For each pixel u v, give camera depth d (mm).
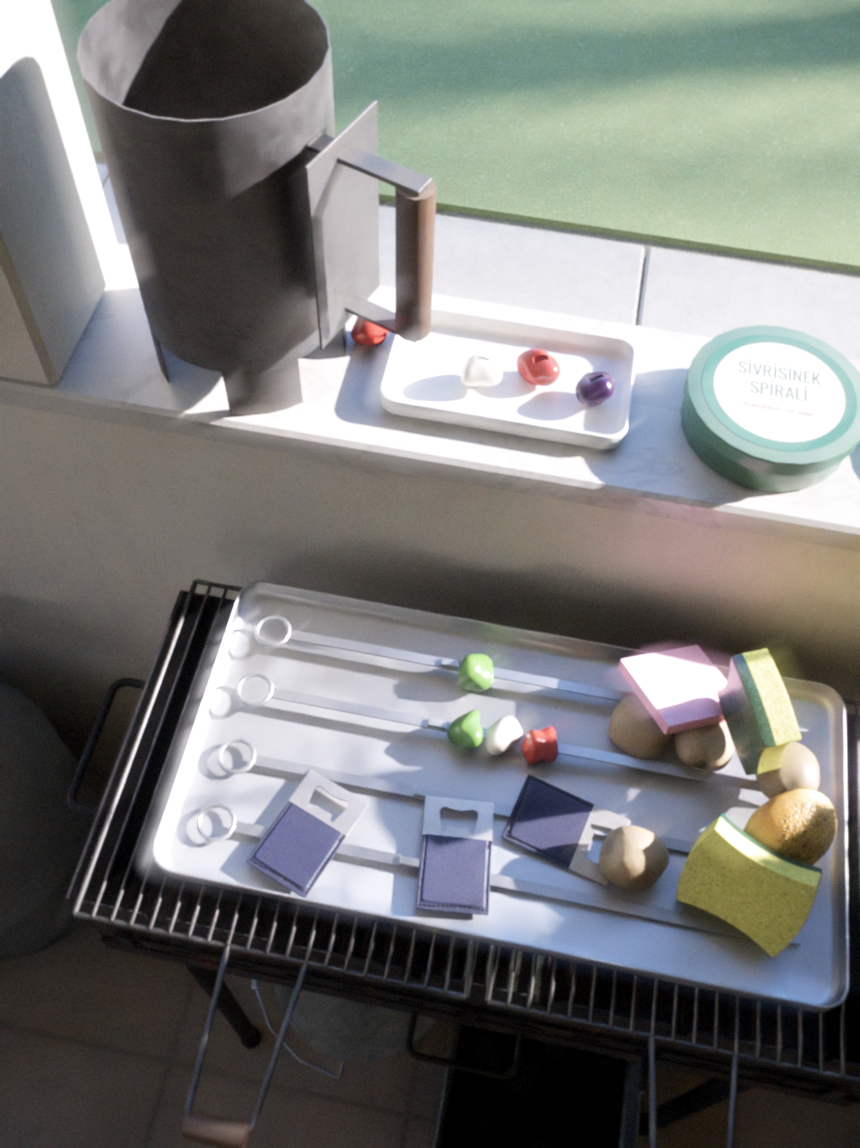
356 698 902
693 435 848
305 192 720
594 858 834
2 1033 1475
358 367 899
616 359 906
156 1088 1443
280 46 757
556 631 1047
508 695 907
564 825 837
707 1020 878
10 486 1020
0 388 885
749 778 872
